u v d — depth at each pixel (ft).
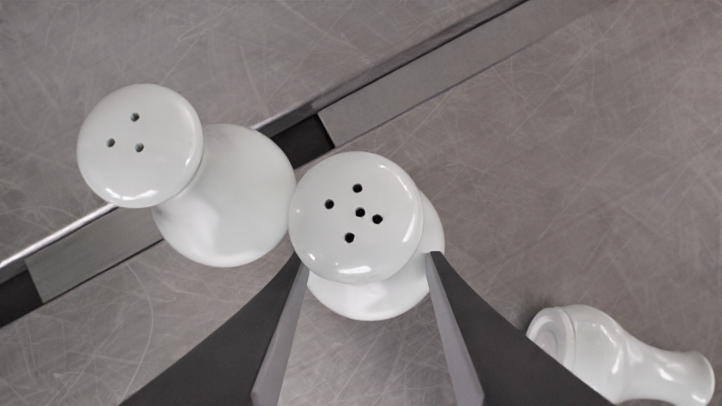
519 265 0.929
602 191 0.938
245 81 0.988
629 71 0.960
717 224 0.923
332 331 0.930
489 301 0.925
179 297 0.948
